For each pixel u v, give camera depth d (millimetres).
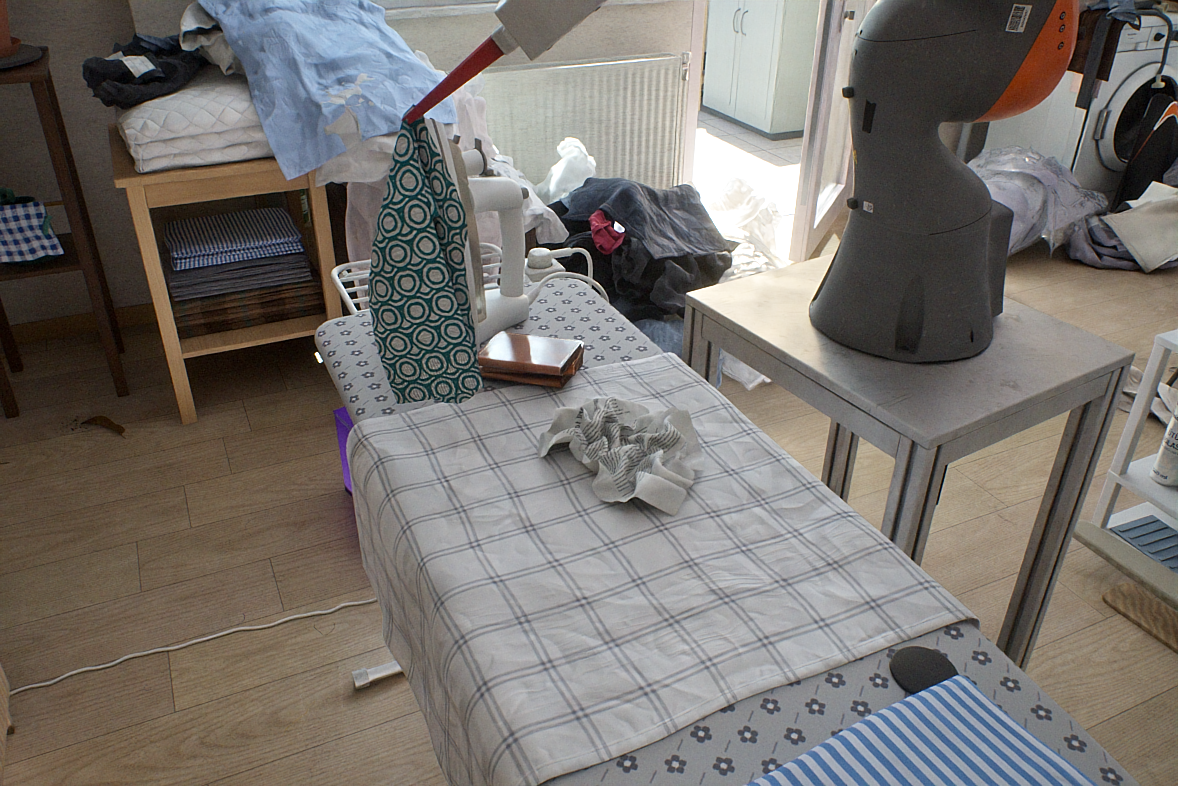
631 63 3397
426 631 868
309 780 1664
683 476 928
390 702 1816
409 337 884
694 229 2978
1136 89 3847
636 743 669
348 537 2240
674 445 957
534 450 988
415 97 2437
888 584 813
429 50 3197
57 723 1765
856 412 1129
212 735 1745
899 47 1054
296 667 1889
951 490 2429
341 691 1838
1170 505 2054
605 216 2853
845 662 737
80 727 1757
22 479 2426
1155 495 2085
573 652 744
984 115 1098
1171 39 3849
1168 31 3787
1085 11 3785
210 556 2176
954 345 1185
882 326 1188
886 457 2555
